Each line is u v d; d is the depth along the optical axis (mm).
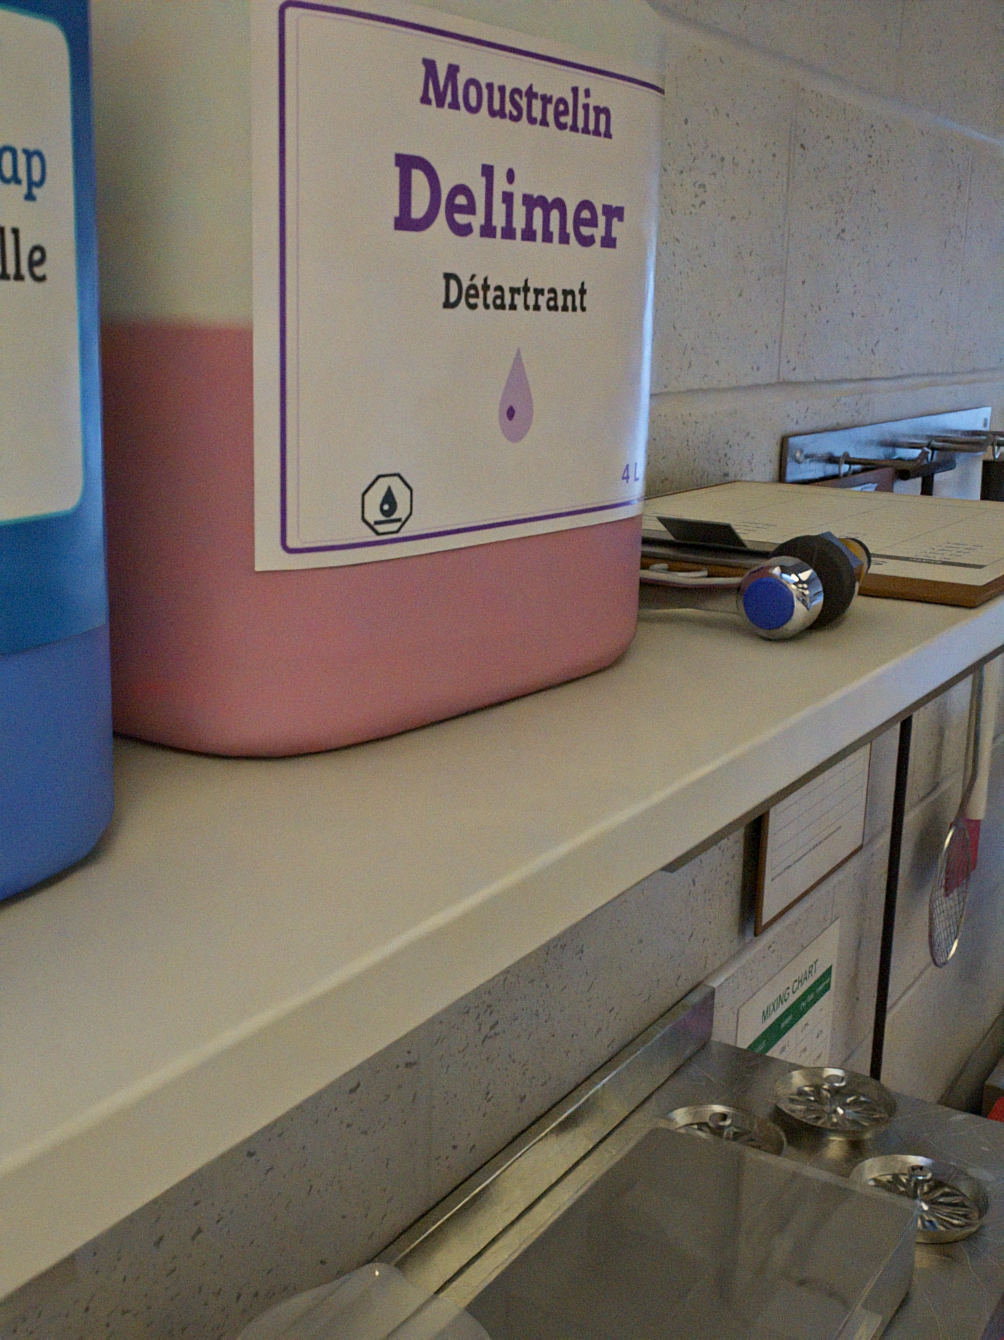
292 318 324
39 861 264
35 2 238
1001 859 1814
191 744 348
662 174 837
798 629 485
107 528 347
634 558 447
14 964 241
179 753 355
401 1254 742
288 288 322
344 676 350
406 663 364
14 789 256
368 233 331
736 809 374
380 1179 737
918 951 1545
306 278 323
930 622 530
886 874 1407
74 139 251
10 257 240
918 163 1199
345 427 336
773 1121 947
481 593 383
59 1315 561
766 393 1005
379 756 356
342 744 356
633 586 450
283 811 316
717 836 889
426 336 350
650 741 375
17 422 245
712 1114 908
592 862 310
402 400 347
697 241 886
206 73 311
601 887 316
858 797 1253
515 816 317
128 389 336
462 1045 786
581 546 416
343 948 250
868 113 1091
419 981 260
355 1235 725
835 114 1038
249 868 284
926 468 1242
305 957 246
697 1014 1024
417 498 357
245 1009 227
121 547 346
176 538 336
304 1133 677
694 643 487
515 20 358
